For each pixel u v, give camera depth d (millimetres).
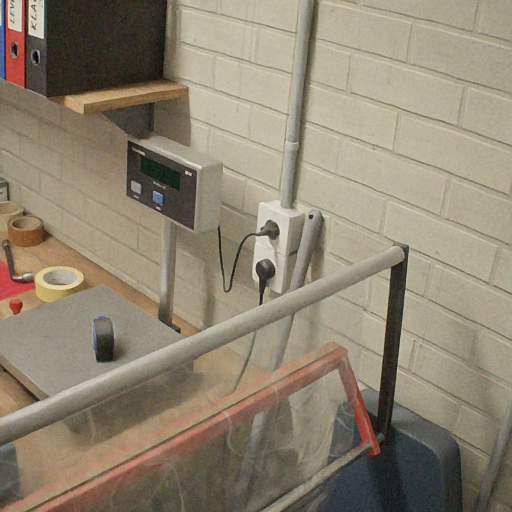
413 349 1369
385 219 1337
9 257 1973
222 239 1650
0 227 2141
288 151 1421
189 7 1531
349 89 1314
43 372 1421
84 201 1991
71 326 1570
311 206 1449
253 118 1492
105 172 1890
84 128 1905
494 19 1090
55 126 1998
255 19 1418
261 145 1496
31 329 1545
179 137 1660
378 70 1262
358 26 1264
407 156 1269
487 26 1102
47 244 2098
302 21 1315
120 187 1862
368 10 1241
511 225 1167
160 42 1582
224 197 1611
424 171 1254
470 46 1131
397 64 1232
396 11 1204
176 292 1815
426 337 1341
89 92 1494
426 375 1363
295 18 1352
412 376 1386
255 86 1465
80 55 1454
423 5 1167
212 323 1752
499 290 1213
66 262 2016
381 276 1377
